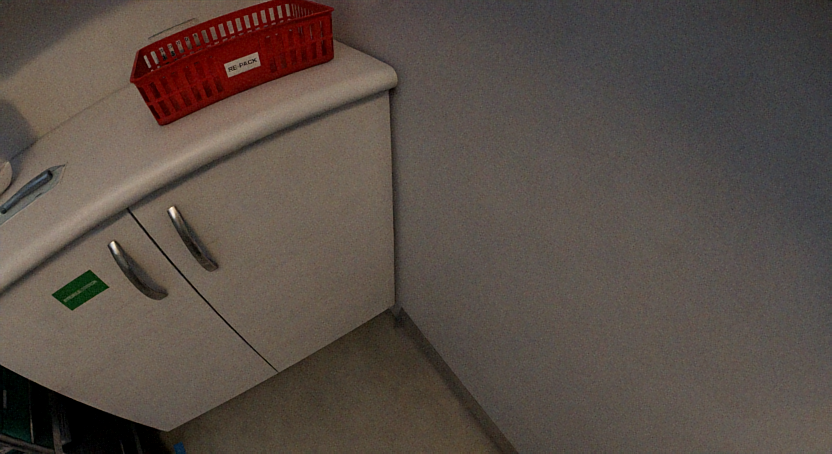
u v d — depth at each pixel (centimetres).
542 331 45.3
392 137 57.8
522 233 40.3
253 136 39.7
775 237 12.9
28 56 38.9
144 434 92.6
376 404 98.8
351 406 98.9
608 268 29.9
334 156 52.1
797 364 12.0
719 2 10.1
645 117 19.7
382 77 44.3
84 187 34.6
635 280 27.2
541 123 29.6
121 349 51.6
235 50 38.6
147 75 33.9
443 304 74.1
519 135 33.0
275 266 61.9
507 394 65.4
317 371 106.6
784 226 12.0
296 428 95.2
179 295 52.4
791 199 11.0
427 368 104.5
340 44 52.8
